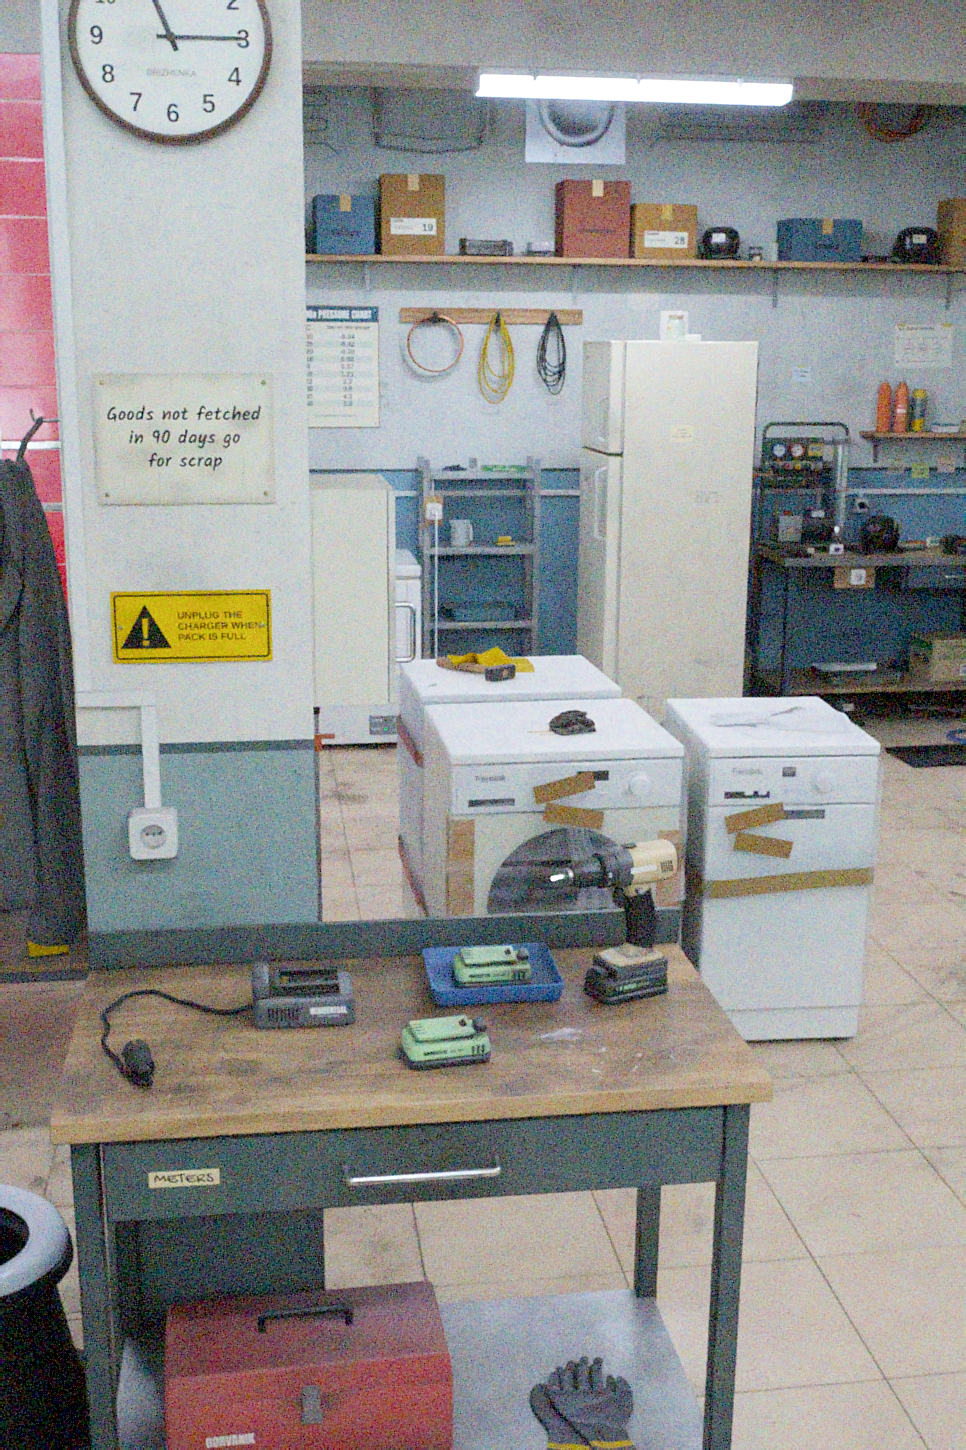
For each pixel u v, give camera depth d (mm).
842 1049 4225
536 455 7734
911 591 8177
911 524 8090
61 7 2154
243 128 2225
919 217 7716
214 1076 2111
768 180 7571
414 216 7150
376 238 7383
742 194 7570
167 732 2417
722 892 4065
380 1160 2070
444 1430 2318
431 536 7757
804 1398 2817
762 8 5943
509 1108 2065
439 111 7286
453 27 5806
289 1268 2667
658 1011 2328
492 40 5836
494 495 7752
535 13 5834
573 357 7645
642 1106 2092
